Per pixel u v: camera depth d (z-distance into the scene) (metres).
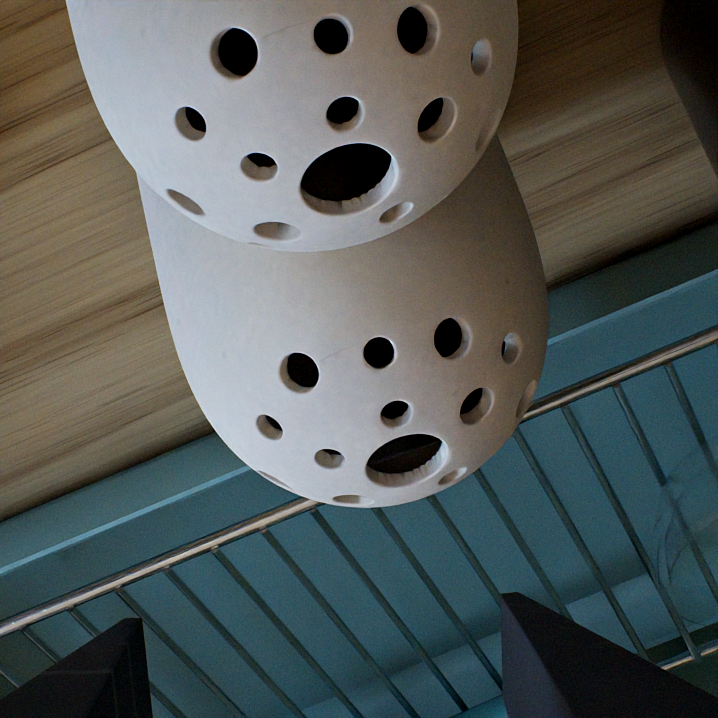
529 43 0.488
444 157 0.357
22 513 0.578
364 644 0.668
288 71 0.337
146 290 0.523
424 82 0.344
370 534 0.622
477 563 0.583
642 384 0.594
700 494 0.645
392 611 0.592
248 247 0.410
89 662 0.167
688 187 0.539
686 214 0.547
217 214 0.361
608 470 0.624
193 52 0.340
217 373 0.416
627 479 0.629
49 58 0.459
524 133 0.510
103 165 0.488
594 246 0.548
